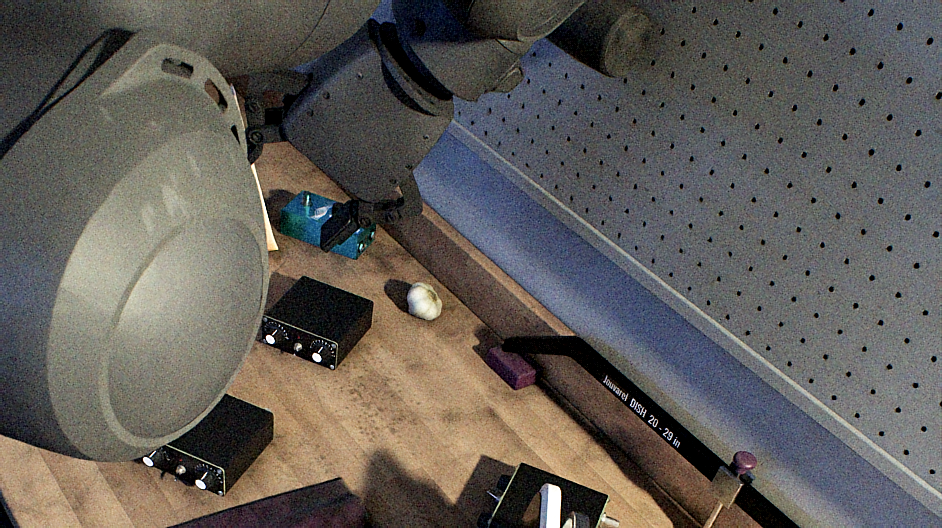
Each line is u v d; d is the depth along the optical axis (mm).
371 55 634
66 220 219
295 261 1197
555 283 1054
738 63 753
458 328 1146
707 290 860
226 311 255
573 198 960
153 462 901
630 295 964
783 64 722
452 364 1097
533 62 938
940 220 667
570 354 993
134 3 258
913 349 718
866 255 722
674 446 914
